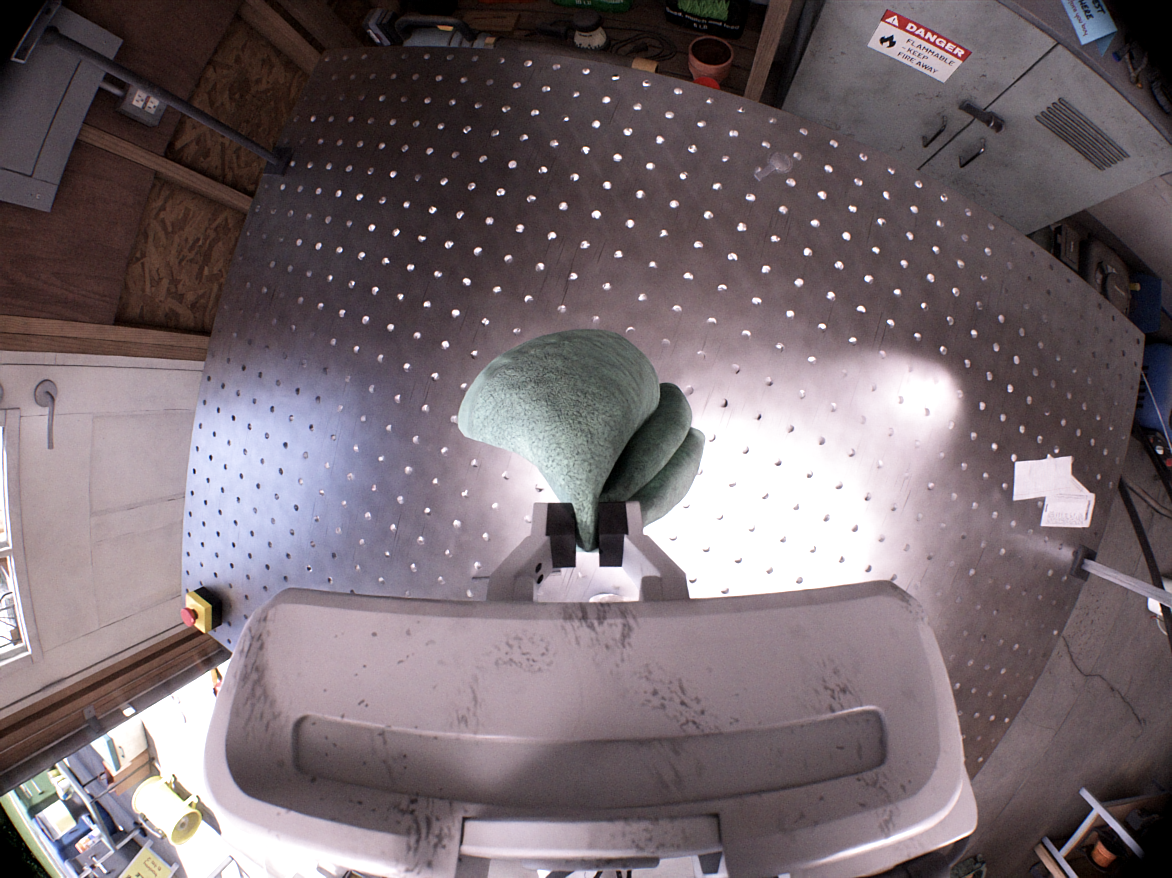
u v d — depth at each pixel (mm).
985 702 588
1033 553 561
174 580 1174
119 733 1814
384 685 100
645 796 82
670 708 96
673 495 283
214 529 779
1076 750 1202
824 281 589
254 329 726
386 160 665
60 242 551
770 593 120
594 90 609
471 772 86
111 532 896
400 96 653
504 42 1007
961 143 784
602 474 166
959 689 596
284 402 725
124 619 960
